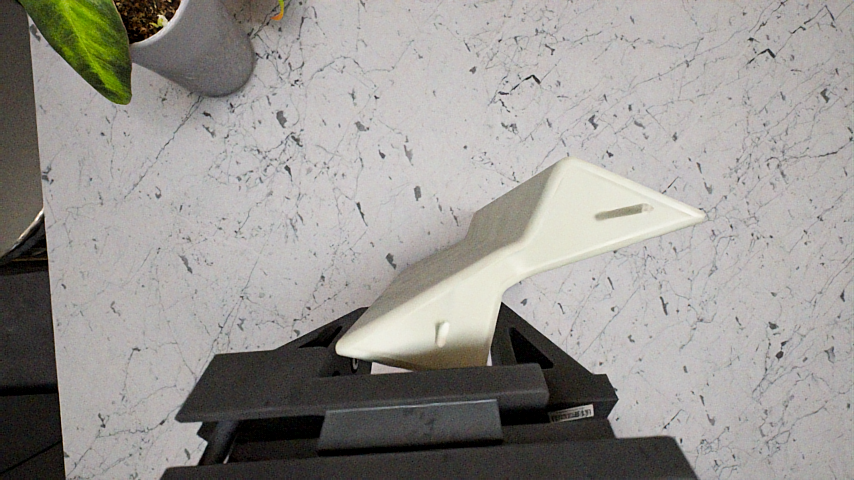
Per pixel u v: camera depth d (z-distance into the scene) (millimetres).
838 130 295
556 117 286
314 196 281
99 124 274
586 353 292
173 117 276
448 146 284
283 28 278
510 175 286
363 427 65
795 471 300
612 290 291
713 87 290
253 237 280
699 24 289
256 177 279
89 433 279
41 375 1028
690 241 292
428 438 63
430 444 62
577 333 291
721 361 296
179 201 278
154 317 279
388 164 283
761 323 296
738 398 297
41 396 907
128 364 279
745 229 294
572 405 89
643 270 292
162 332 279
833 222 296
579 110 287
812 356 298
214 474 58
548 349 102
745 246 294
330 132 281
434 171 284
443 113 283
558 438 66
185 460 282
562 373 95
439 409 67
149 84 275
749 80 291
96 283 277
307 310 283
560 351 101
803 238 296
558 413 91
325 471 57
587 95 287
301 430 75
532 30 284
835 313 298
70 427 279
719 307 295
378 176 283
